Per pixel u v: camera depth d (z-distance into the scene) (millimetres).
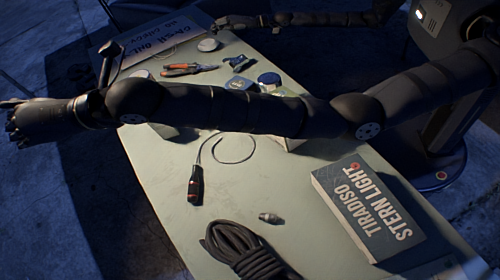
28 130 361
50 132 371
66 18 3361
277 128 417
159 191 777
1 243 1631
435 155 1216
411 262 571
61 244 1565
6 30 3789
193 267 649
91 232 1582
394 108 432
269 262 572
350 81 1871
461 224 1266
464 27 470
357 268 588
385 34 2083
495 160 1402
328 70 1955
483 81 416
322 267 604
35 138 367
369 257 555
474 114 897
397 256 585
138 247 1491
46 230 1635
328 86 1876
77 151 1946
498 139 1463
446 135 1059
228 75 973
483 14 428
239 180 756
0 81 2809
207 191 754
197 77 995
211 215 716
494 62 391
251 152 790
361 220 563
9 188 1884
